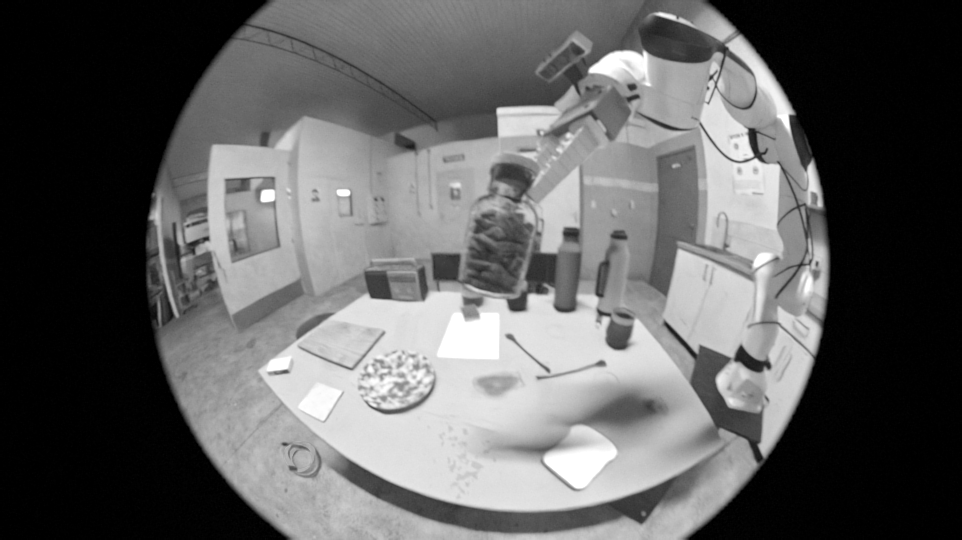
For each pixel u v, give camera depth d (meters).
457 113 5.477
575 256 0.610
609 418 0.250
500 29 1.706
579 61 0.130
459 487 0.157
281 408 0.553
